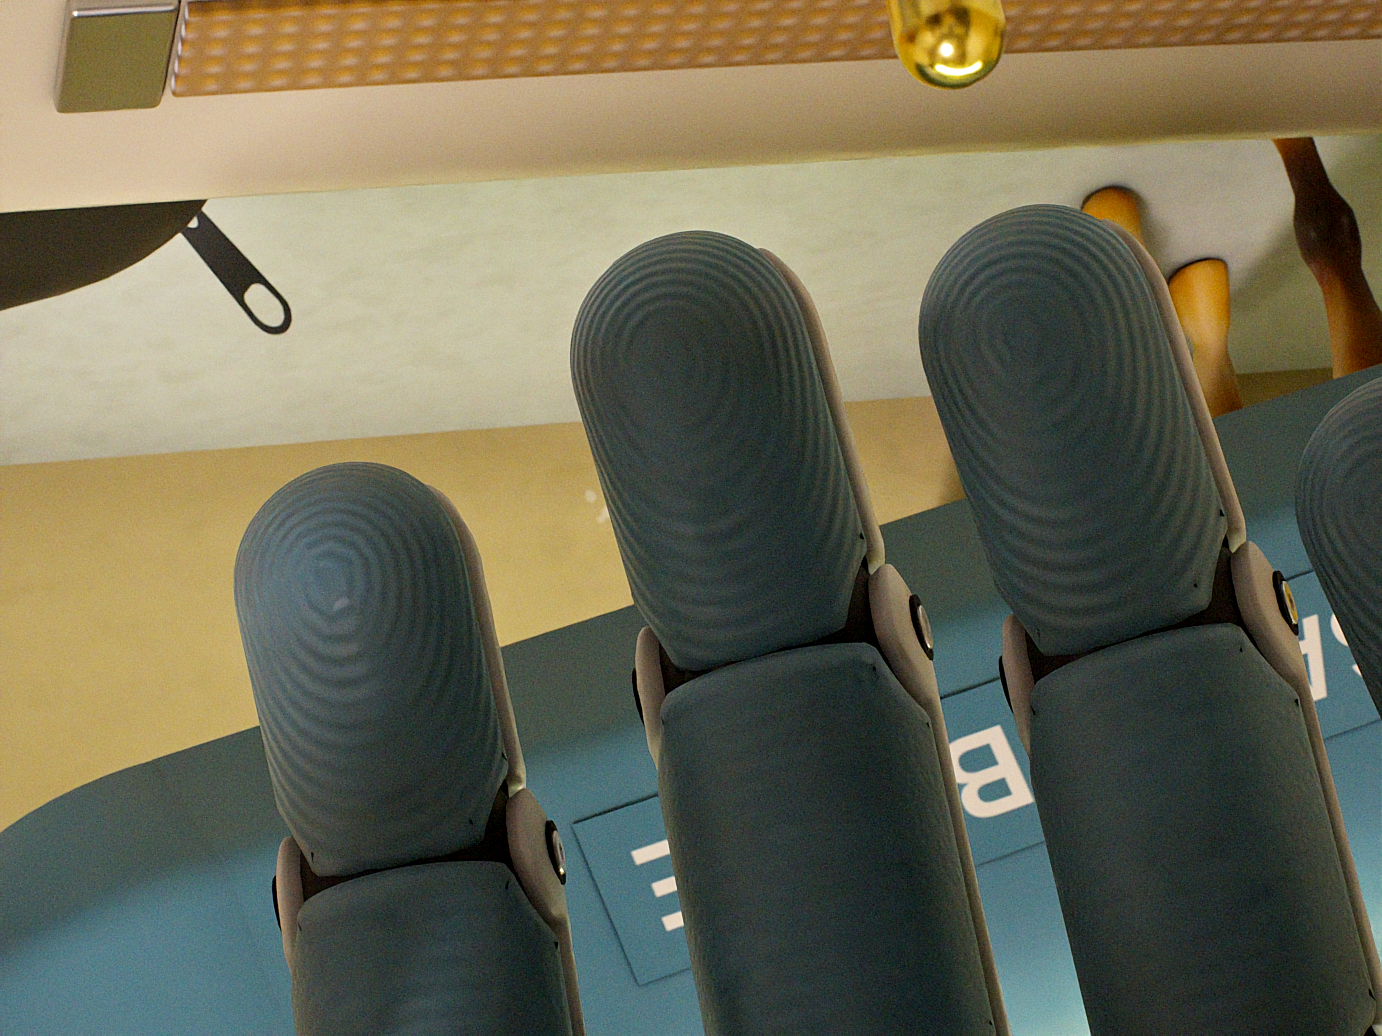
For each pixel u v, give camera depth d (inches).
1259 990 7.85
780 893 8.39
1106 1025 8.03
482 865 8.58
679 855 8.61
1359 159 26.50
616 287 8.61
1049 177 25.95
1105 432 8.08
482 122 18.22
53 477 27.90
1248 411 16.39
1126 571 8.10
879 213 26.01
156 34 16.78
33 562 27.62
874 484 29.22
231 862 14.15
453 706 8.61
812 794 8.43
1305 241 23.25
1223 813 7.96
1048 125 19.24
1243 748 8.01
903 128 19.00
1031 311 8.07
